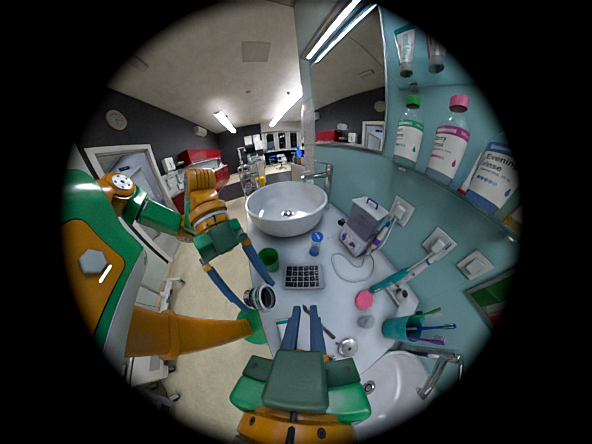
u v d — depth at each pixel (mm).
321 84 209
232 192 2987
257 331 422
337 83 151
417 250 160
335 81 148
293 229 364
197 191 105
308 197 612
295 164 1126
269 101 1814
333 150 450
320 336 57
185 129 1132
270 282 169
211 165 3278
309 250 383
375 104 116
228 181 4456
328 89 208
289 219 328
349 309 198
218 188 3014
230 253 1197
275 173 4300
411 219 182
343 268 314
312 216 352
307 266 324
